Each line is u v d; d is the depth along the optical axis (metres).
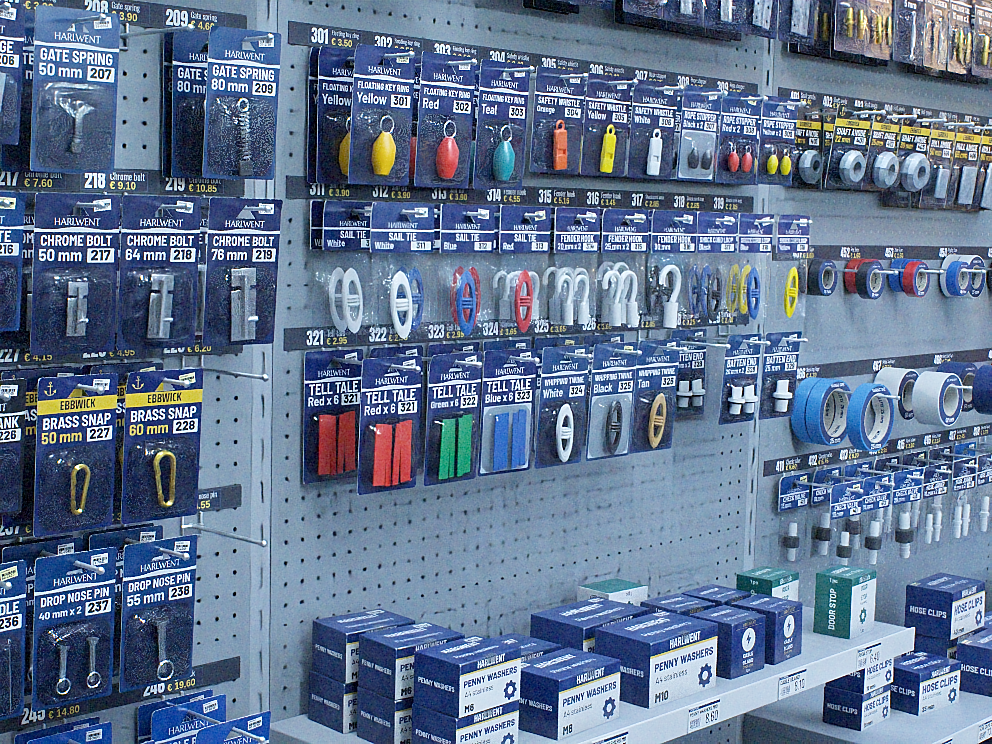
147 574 1.633
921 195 2.737
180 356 1.745
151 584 1.638
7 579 1.515
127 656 1.628
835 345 2.732
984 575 3.226
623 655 1.994
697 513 2.477
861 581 2.334
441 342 2.037
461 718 1.732
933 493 2.793
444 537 2.071
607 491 2.310
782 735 2.569
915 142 2.686
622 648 1.995
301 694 1.914
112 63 1.551
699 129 2.251
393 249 1.798
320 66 1.823
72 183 1.628
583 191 2.214
